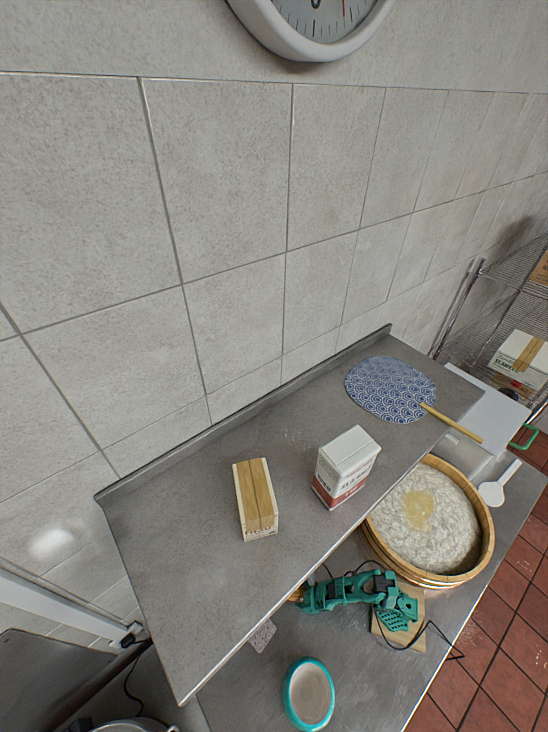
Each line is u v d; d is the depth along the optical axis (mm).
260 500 517
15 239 310
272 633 833
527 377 1310
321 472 561
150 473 623
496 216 1129
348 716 741
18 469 448
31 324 359
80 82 281
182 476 643
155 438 600
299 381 814
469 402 822
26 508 495
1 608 581
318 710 729
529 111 856
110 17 271
